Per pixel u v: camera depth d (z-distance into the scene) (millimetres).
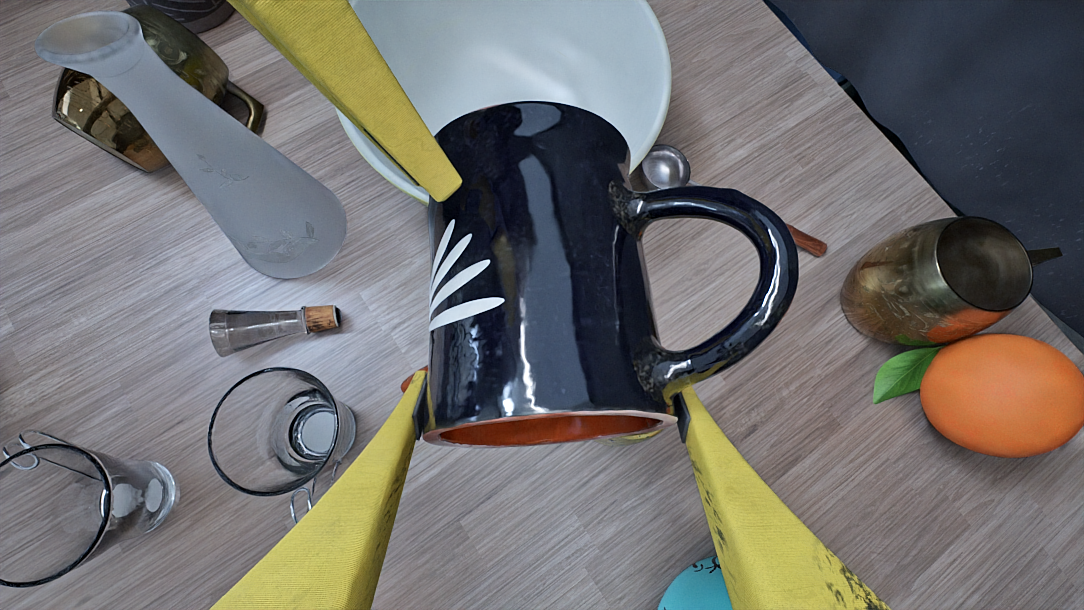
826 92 551
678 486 438
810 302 489
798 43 565
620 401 130
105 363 433
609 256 148
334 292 461
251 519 410
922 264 386
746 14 571
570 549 420
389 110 118
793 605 101
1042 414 354
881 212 519
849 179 526
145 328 442
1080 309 480
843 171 528
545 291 138
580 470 436
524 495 428
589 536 424
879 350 481
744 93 544
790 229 487
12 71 494
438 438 157
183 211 470
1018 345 374
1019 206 479
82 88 391
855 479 450
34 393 423
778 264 132
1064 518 453
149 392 429
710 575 356
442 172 132
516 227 146
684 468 442
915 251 394
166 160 445
